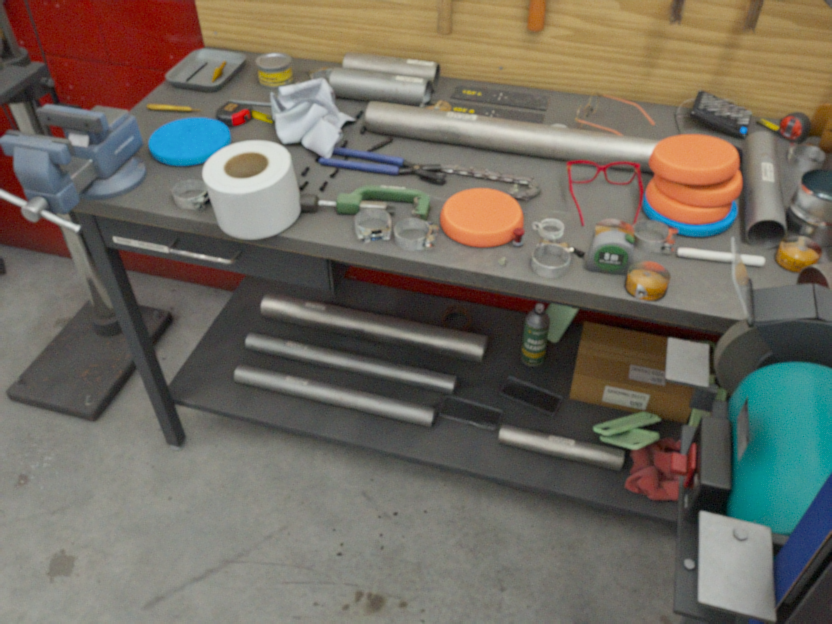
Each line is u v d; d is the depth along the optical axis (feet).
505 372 6.699
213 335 7.071
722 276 4.073
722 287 4.007
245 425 7.046
